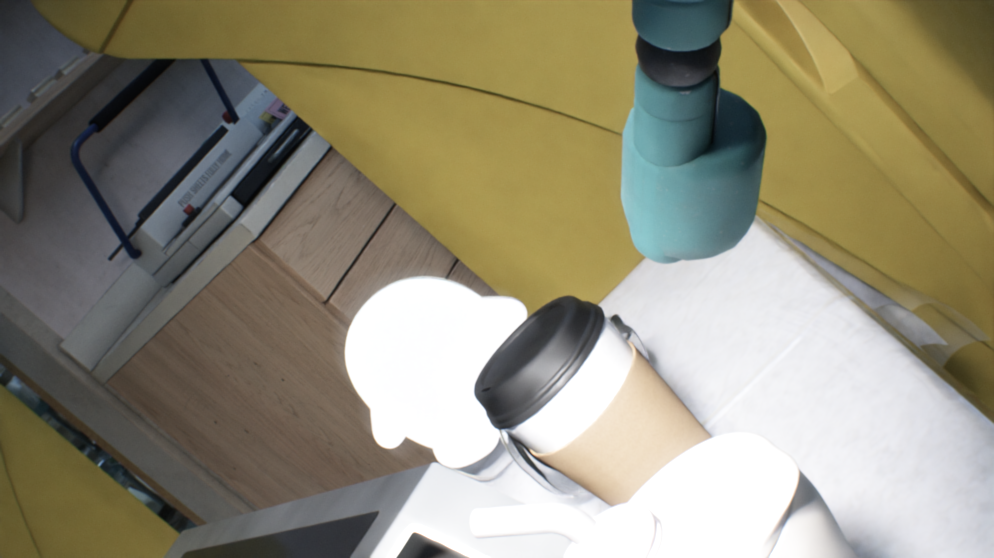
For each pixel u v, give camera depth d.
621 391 0.483
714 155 0.191
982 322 1.079
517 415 0.481
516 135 1.169
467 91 1.156
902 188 1.001
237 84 2.890
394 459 2.137
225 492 2.401
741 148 0.192
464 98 1.163
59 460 1.789
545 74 1.085
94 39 1.253
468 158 1.212
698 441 0.504
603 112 1.089
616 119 1.088
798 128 1.021
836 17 0.923
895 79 0.938
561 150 1.160
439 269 2.126
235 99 2.866
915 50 0.920
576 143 1.148
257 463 2.305
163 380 2.240
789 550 0.300
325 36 1.153
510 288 1.313
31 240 2.370
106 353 2.344
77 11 1.235
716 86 0.184
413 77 1.170
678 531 0.328
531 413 0.477
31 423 1.796
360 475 2.206
